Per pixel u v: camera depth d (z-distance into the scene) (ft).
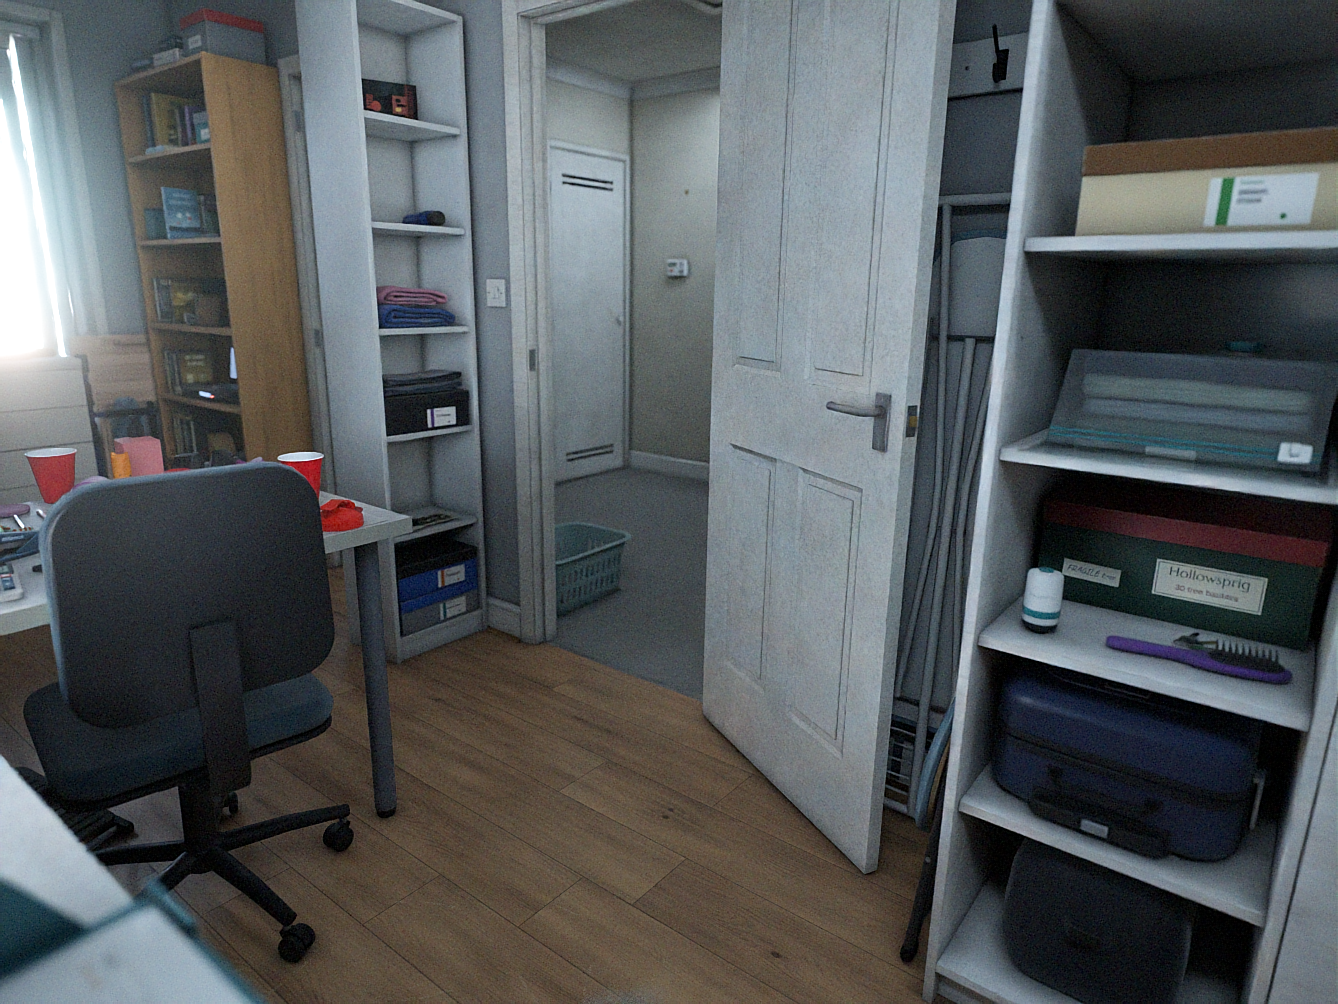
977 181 5.778
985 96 5.645
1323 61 4.508
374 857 6.040
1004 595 4.636
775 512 6.539
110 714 4.182
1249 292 4.895
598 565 11.712
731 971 5.082
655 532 14.185
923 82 4.693
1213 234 3.419
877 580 5.472
